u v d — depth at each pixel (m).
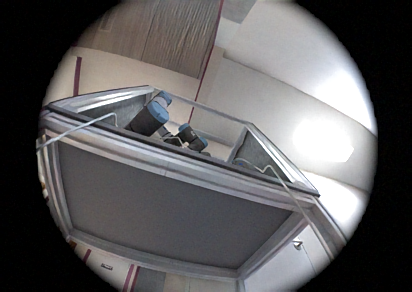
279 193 0.398
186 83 1.659
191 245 0.569
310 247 1.024
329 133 2.371
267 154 0.903
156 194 0.453
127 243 0.573
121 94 0.704
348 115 2.127
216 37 1.156
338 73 0.817
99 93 0.574
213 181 0.388
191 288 0.602
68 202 0.481
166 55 1.607
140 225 0.518
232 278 0.618
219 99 2.151
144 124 0.505
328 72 0.896
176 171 0.372
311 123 2.299
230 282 0.675
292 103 2.170
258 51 1.129
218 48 1.454
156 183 0.435
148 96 1.186
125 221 0.511
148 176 0.424
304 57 0.854
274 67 1.428
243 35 0.910
